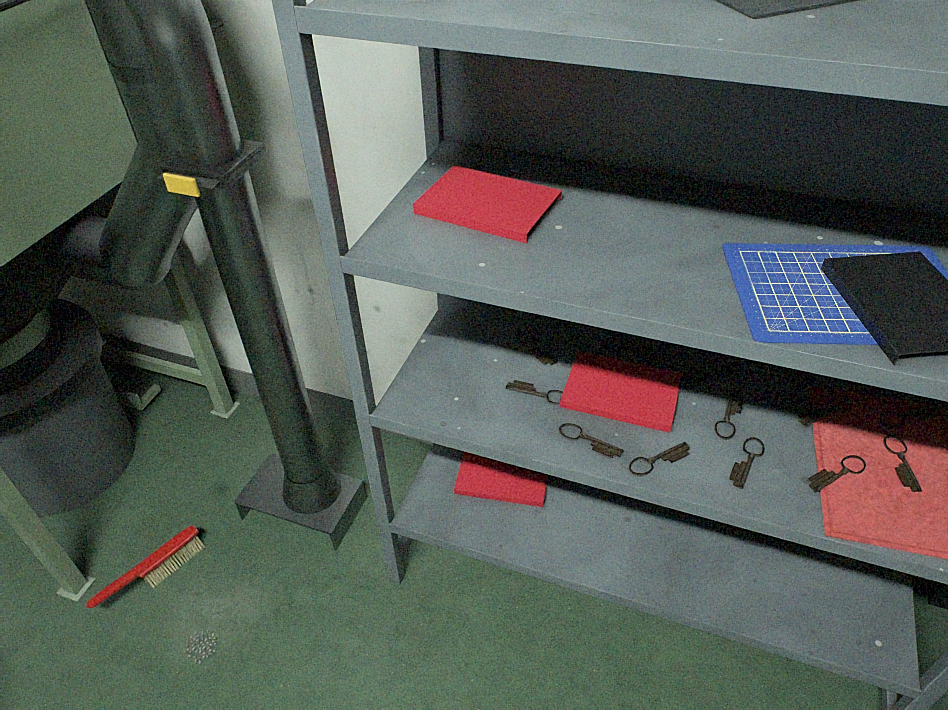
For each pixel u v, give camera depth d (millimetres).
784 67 685
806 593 1408
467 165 1269
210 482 1956
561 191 1165
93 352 1764
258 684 1554
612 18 784
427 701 1519
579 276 1023
